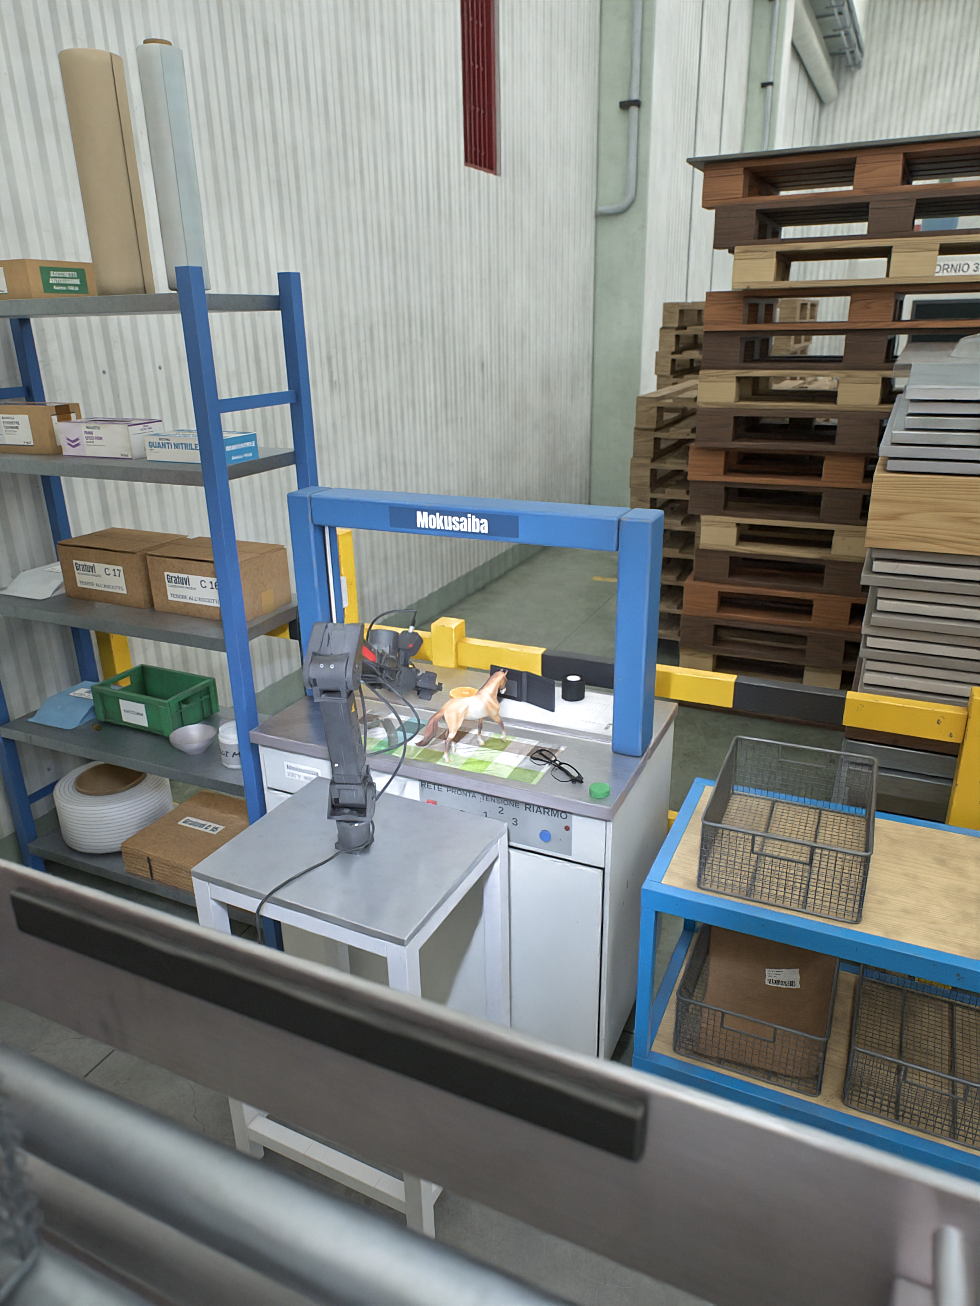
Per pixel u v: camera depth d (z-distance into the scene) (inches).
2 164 97.64
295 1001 22.35
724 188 127.59
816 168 128.05
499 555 236.32
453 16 178.72
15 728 102.60
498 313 215.71
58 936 26.14
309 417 87.70
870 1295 18.21
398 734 76.43
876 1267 17.91
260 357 139.70
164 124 74.28
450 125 182.86
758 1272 19.33
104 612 91.65
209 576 86.99
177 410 125.40
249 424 139.47
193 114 120.81
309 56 140.63
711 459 141.22
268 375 142.05
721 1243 19.51
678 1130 18.95
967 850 70.73
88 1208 22.86
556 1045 20.02
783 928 62.97
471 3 195.45
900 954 59.81
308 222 145.89
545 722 78.21
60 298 77.69
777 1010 76.63
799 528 155.79
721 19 370.90
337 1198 19.42
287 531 152.30
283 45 135.33
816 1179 17.81
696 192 372.85
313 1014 22.22
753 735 145.27
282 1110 25.02
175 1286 20.96
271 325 141.45
